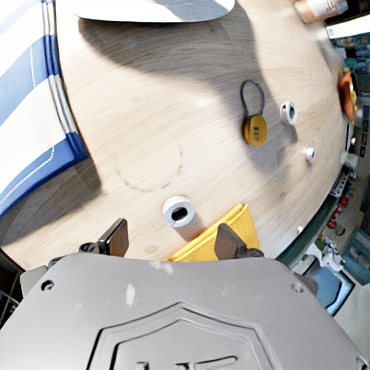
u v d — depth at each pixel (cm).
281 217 27.0
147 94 9.3
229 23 7.2
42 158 7.3
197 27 7.2
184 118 11.2
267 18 6.5
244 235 20.3
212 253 19.1
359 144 104.7
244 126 13.0
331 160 31.5
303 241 120.5
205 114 11.6
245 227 19.4
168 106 10.3
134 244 15.4
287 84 12.7
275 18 6.3
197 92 10.5
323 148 24.2
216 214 17.7
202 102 11.0
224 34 8.0
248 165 16.0
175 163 12.8
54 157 7.7
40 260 11.4
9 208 6.7
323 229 122.7
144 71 8.4
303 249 110.4
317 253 108.3
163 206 14.1
